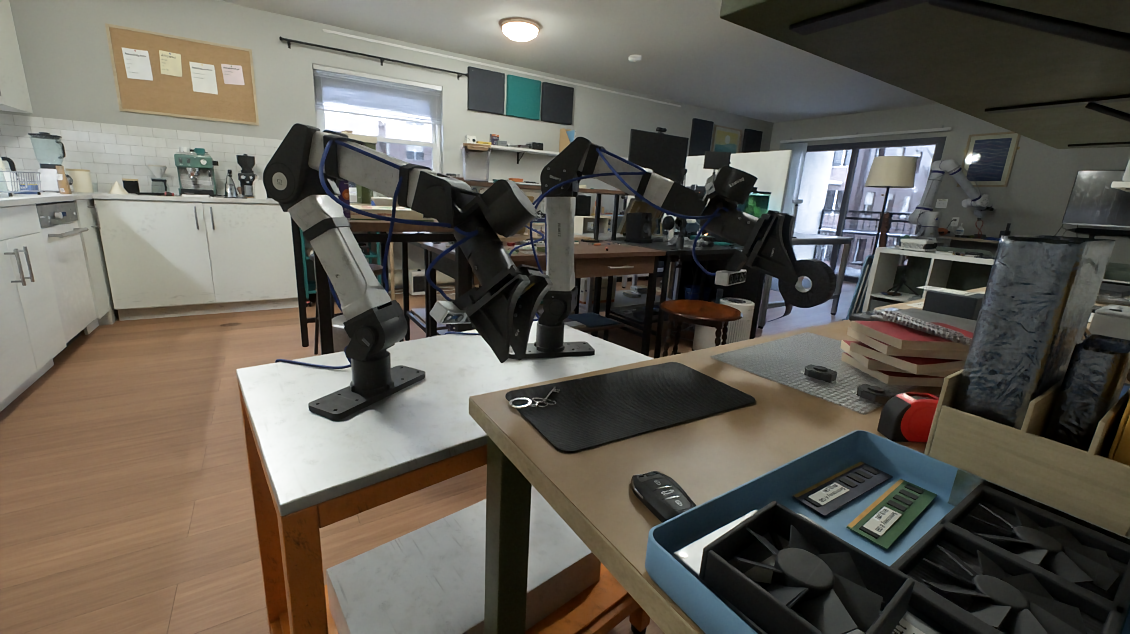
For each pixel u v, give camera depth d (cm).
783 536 34.6
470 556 99.8
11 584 115.4
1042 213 503.4
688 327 366.5
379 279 420.5
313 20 391.2
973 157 547.5
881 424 58.1
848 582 28.3
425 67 441.6
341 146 65.6
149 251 323.8
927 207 521.4
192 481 158.1
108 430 187.1
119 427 189.8
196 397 219.2
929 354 74.0
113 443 178.2
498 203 62.1
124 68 338.2
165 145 360.9
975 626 26.9
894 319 81.4
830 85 514.1
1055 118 70.6
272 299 377.7
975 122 543.9
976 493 40.0
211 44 360.4
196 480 158.8
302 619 53.3
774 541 34.1
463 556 99.7
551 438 52.6
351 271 70.1
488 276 62.1
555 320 95.1
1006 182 523.9
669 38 392.0
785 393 69.5
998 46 42.3
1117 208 453.7
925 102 569.9
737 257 83.9
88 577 118.5
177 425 193.5
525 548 66.1
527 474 49.4
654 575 33.3
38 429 185.3
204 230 337.7
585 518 40.4
